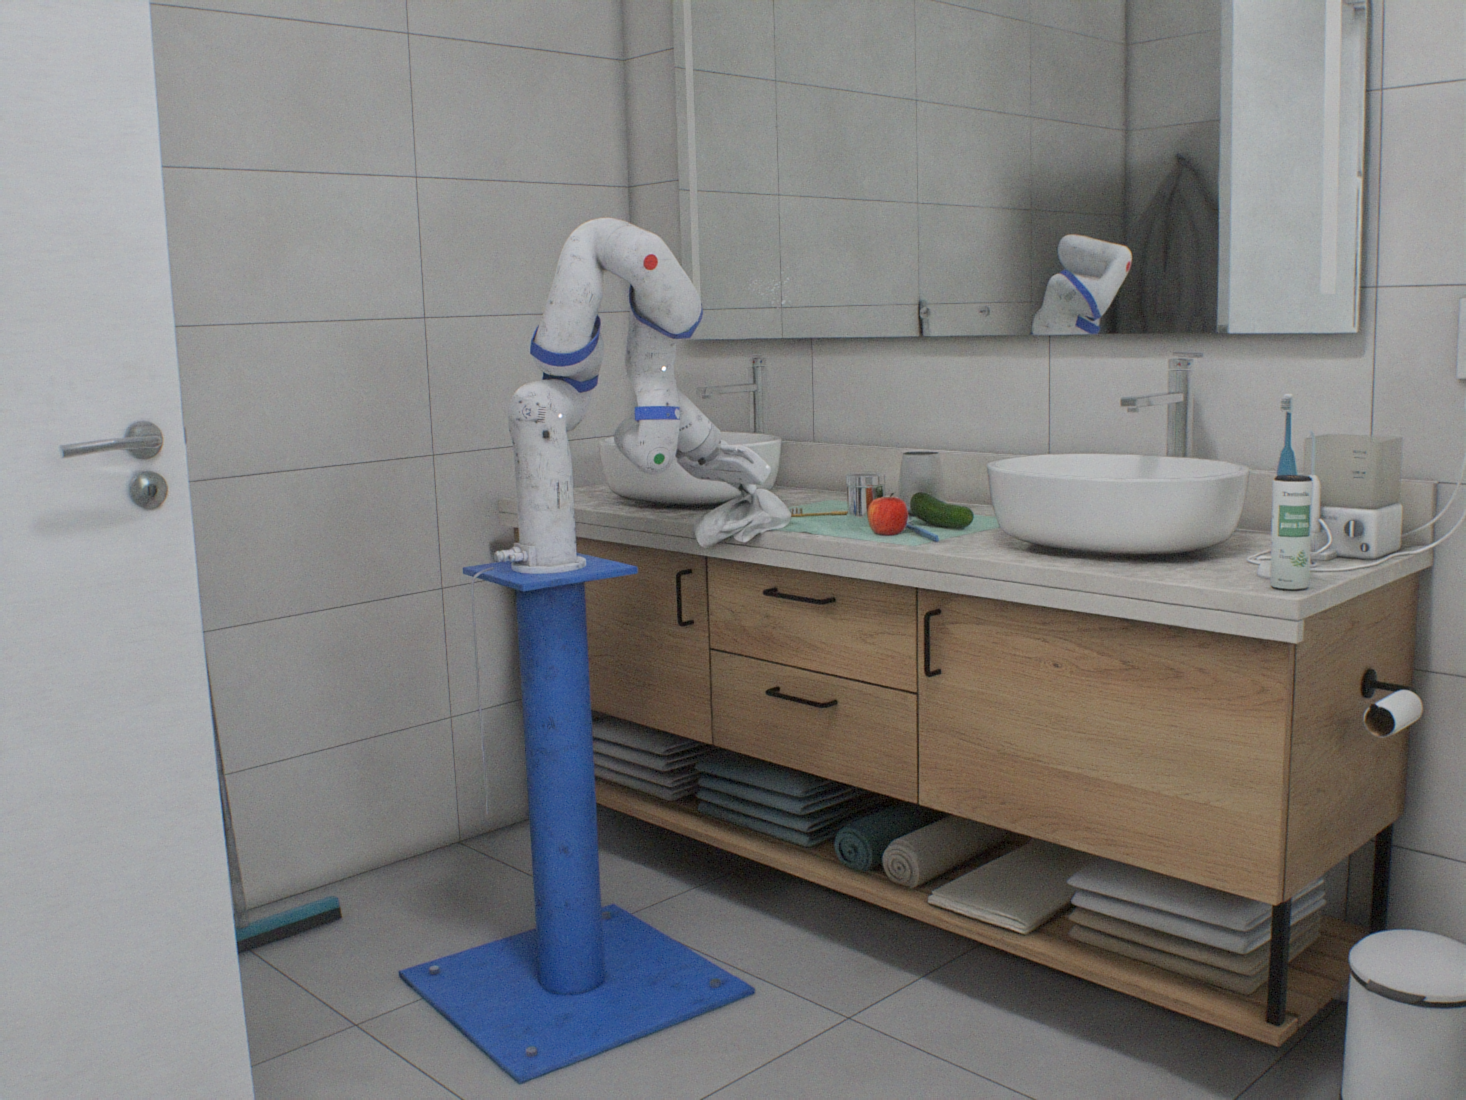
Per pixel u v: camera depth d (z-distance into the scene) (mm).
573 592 2311
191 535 1811
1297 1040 2188
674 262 2208
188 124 2583
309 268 2787
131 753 1786
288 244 2750
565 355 2230
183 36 2557
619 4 3262
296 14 2708
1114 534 2028
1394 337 2099
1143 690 1971
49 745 1715
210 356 2662
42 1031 1741
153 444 1706
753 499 2535
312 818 2915
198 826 1858
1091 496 2029
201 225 2622
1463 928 2141
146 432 1750
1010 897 2372
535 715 2334
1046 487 2079
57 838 1732
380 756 3016
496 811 3250
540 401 2241
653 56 3210
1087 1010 2318
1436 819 2151
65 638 1715
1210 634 1883
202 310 2641
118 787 1779
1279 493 1797
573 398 2322
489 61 3030
